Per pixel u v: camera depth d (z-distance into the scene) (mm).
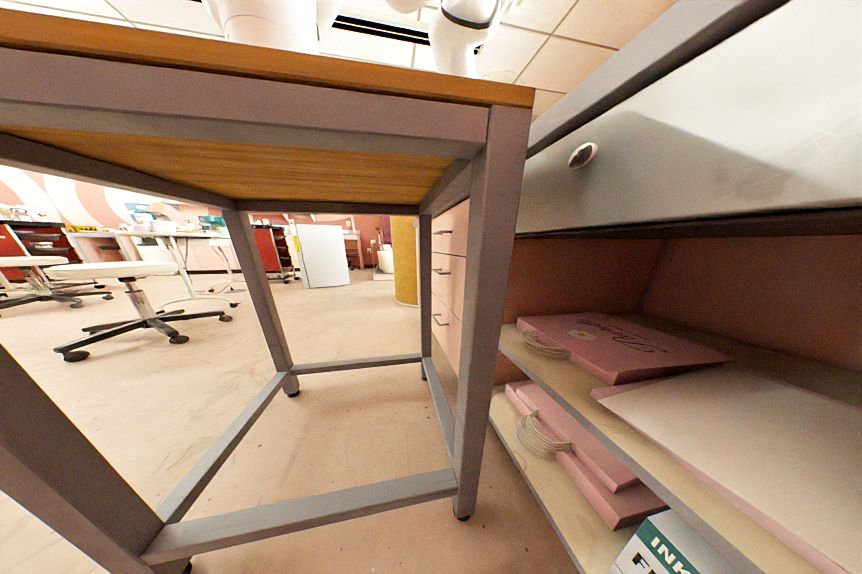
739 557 121
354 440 478
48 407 180
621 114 132
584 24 1753
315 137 136
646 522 190
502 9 1631
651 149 119
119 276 830
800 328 327
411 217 1281
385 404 585
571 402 234
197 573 285
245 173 270
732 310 390
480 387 231
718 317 408
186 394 627
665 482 155
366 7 1623
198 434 494
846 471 151
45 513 187
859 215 77
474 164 170
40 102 103
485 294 189
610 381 262
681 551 168
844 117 69
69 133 173
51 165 192
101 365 779
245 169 256
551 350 349
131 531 228
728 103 92
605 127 142
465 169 196
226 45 107
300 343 949
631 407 210
